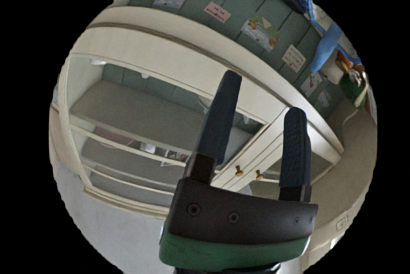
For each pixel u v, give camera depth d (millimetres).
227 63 196
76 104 234
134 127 314
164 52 156
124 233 783
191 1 254
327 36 81
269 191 729
